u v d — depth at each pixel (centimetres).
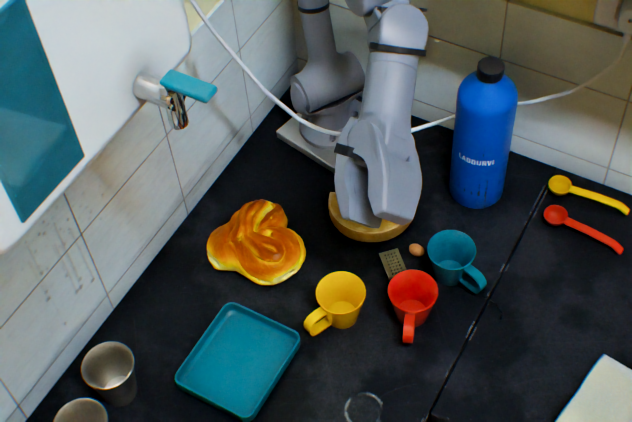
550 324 135.0
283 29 157.0
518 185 151.0
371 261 143.2
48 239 118.9
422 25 116.7
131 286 142.4
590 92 137.7
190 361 132.9
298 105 148.7
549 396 128.1
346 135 115.8
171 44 94.3
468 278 138.5
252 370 132.2
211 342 135.3
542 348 132.7
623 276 139.4
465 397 128.6
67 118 83.6
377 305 138.3
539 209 147.8
